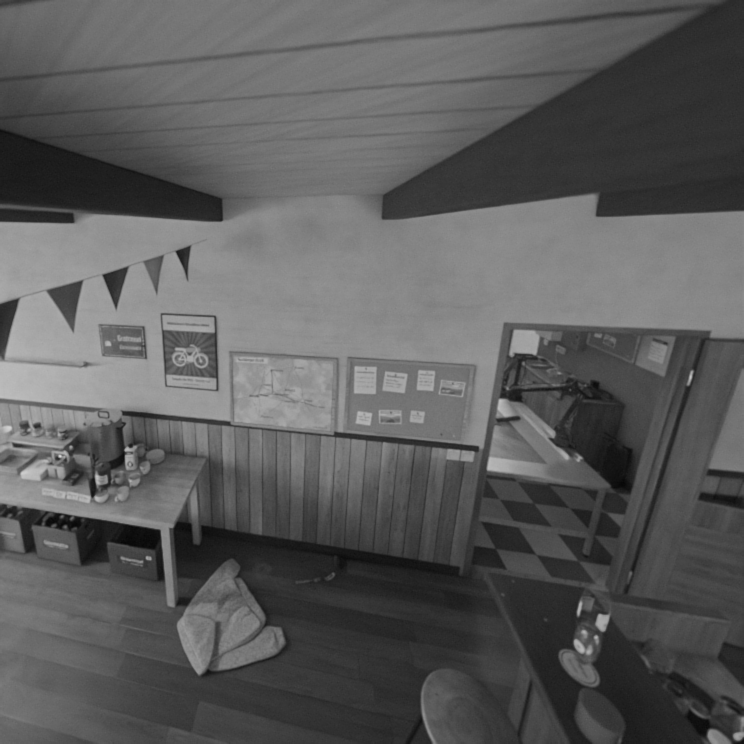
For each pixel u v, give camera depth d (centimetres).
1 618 237.1
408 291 223.6
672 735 106.2
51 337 285.6
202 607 240.0
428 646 219.4
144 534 286.7
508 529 304.3
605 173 45.2
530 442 314.1
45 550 277.1
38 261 271.4
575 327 209.4
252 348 253.6
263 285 241.2
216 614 235.9
